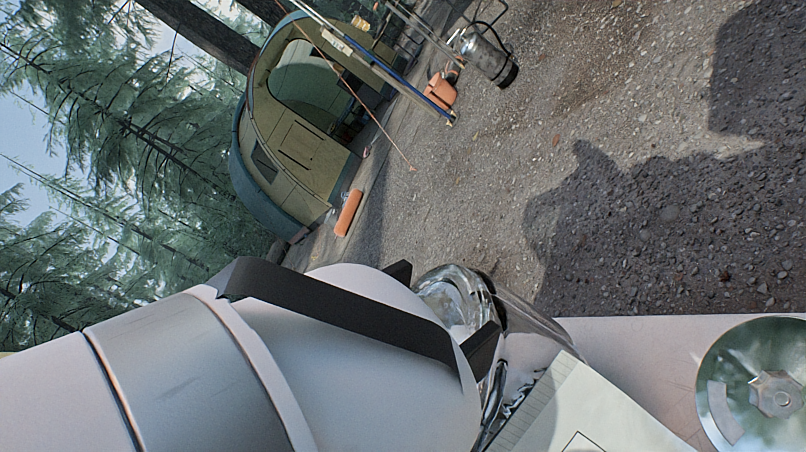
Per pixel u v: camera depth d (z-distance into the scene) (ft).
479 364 0.448
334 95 30.075
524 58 9.618
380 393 0.315
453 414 0.343
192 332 0.263
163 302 0.299
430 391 0.337
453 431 0.340
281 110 20.787
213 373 0.244
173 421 0.221
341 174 21.567
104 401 0.217
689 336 0.942
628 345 1.062
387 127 20.457
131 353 0.243
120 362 0.237
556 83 7.720
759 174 3.651
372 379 0.319
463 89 12.626
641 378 0.992
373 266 12.003
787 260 3.163
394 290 0.399
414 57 21.688
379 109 25.683
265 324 0.335
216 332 0.266
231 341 0.263
